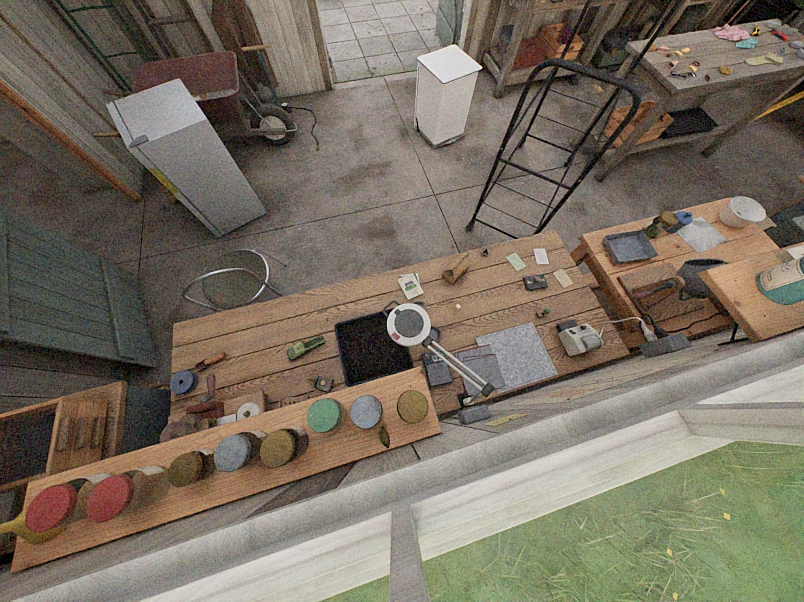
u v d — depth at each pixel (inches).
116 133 81.86
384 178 102.64
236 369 45.32
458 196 99.75
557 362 46.48
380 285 51.61
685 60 77.59
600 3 99.65
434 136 104.69
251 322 48.47
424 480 16.31
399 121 115.01
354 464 25.48
